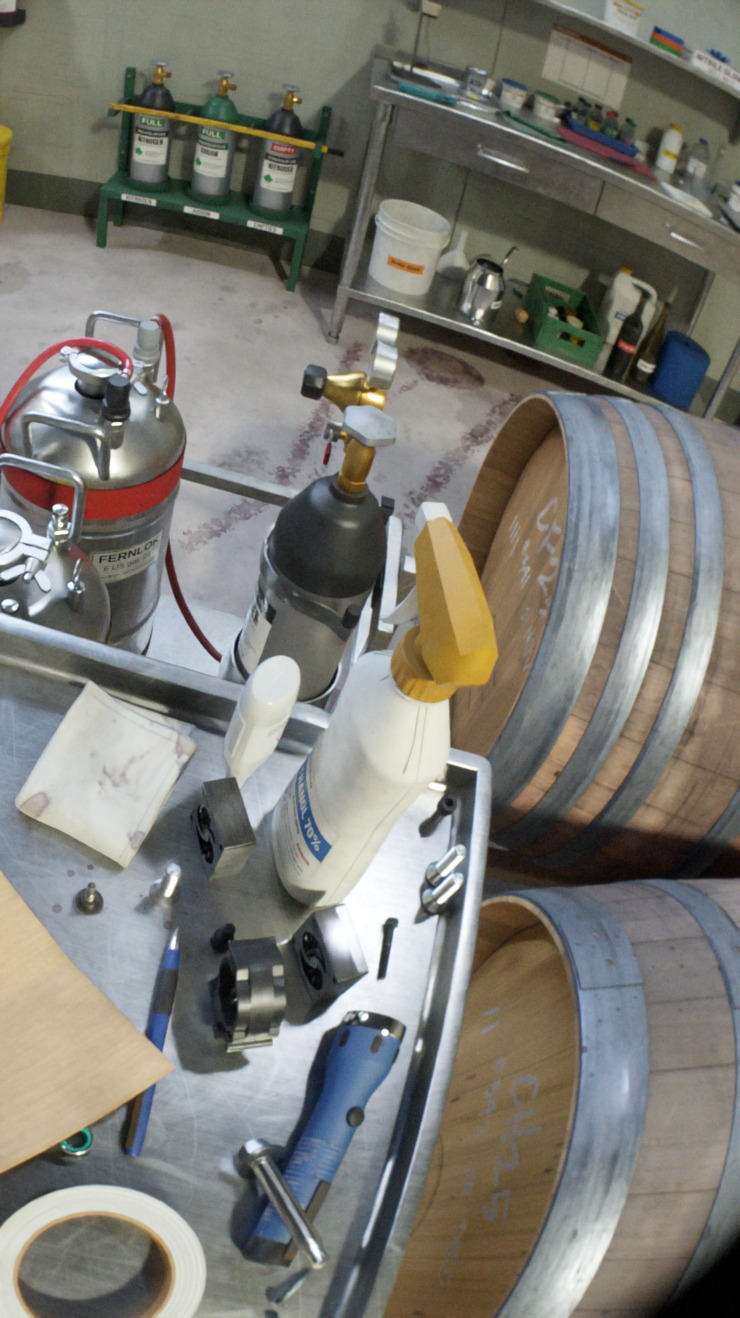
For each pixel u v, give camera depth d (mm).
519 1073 577
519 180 1955
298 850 458
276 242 2943
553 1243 329
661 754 734
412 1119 377
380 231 2385
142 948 461
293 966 454
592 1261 309
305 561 913
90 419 1075
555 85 2081
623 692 745
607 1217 324
